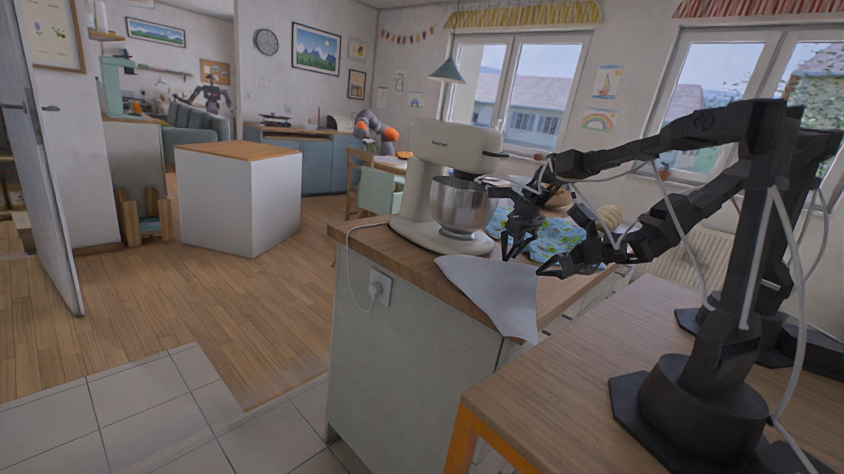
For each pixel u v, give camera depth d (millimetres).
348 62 4903
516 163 3944
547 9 3420
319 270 2769
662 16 2880
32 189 1888
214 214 2736
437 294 826
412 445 1016
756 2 2474
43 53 2051
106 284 2196
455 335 835
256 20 3926
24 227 2368
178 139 4762
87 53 2184
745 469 427
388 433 1088
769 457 413
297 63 4397
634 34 3026
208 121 5096
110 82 2634
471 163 920
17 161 2024
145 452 1266
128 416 1387
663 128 505
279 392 1600
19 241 2543
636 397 545
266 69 4168
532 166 3825
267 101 4297
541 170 702
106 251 2572
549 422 486
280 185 2990
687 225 619
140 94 7035
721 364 436
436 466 958
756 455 416
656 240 620
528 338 658
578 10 3209
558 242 1234
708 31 2782
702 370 453
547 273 755
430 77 3344
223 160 2576
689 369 469
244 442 1353
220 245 2818
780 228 685
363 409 1163
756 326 456
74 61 2149
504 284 777
